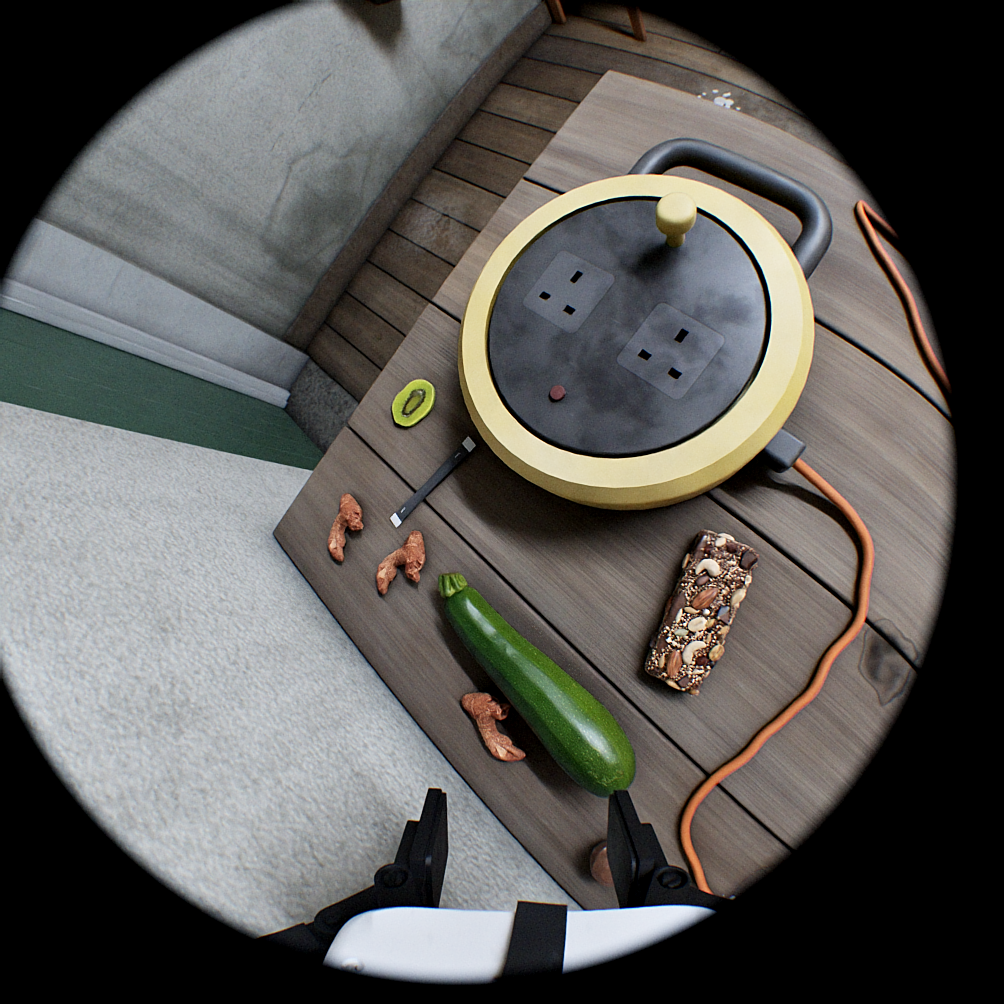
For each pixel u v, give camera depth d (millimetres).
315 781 272
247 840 210
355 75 1179
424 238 1544
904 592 244
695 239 265
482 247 419
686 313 262
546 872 319
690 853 269
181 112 940
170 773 214
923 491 246
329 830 247
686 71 1203
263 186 1227
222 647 315
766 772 265
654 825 289
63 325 988
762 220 250
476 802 346
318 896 206
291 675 339
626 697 319
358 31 1085
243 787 236
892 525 254
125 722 219
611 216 291
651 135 360
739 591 275
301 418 1674
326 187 1367
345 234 1532
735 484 302
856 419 272
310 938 100
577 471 278
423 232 1550
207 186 1116
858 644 253
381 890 115
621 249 285
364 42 1121
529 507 364
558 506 354
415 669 388
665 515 319
